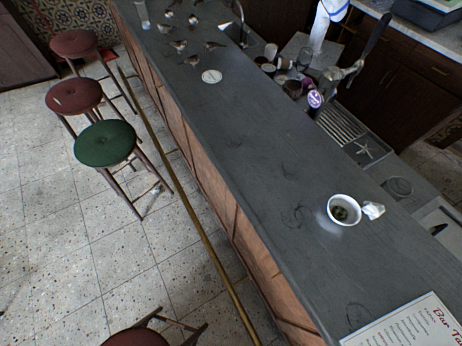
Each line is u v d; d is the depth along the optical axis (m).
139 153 1.341
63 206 1.824
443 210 0.932
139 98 2.489
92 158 1.176
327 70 0.778
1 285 1.535
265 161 0.791
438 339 0.540
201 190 1.767
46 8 2.433
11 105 2.394
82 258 1.623
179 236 1.715
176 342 1.384
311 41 1.453
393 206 0.711
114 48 2.969
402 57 1.711
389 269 0.616
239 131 0.860
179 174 1.996
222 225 1.556
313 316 0.559
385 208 0.707
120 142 1.227
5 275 1.566
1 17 2.029
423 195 0.932
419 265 0.623
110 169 2.011
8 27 2.093
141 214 1.800
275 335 1.410
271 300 1.190
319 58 1.493
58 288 1.526
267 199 0.716
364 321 0.554
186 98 0.950
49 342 1.382
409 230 0.673
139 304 1.482
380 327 0.547
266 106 0.932
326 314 0.559
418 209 0.902
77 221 1.762
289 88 1.244
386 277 0.606
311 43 1.461
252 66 1.071
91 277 1.561
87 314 1.452
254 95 0.966
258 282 1.312
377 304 0.573
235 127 0.870
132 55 2.127
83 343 1.379
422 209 0.917
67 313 1.455
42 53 2.390
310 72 1.471
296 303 0.781
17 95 2.474
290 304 0.863
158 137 2.208
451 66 1.503
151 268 1.595
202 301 1.496
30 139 2.169
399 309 0.567
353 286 0.593
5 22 2.063
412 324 0.552
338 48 1.555
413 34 1.586
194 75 1.030
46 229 1.727
